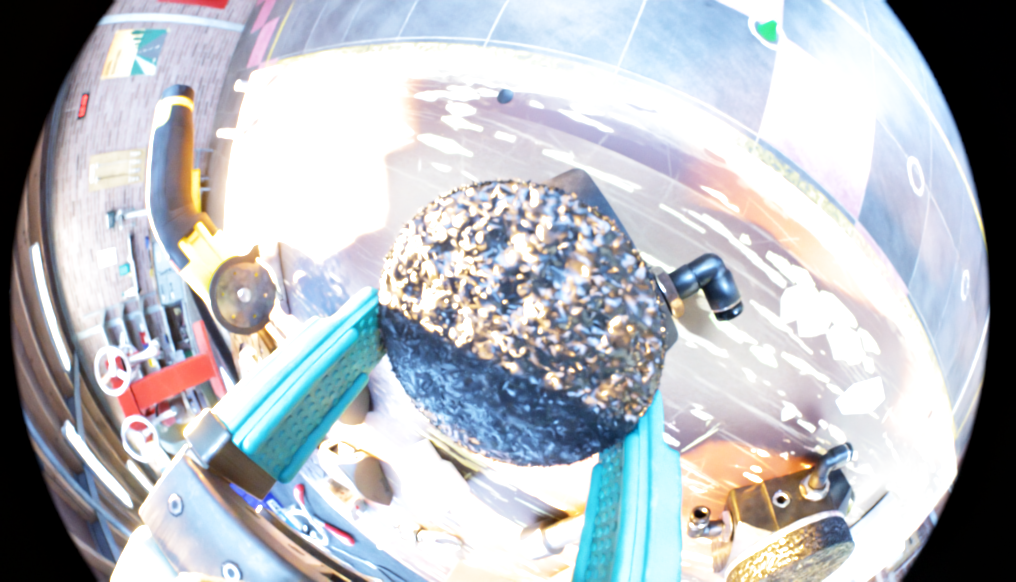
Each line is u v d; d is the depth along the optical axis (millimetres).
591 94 105
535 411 77
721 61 518
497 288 72
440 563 282
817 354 86
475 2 744
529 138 121
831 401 83
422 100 136
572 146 115
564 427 76
